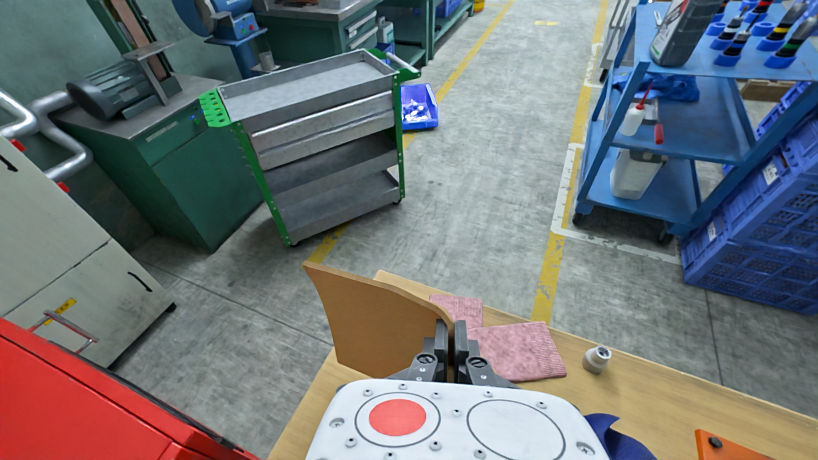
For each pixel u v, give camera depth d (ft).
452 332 0.678
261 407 4.346
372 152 6.125
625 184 5.245
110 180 5.668
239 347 4.910
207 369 4.719
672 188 5.532
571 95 9.186
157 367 4.783
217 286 5.654
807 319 4.734
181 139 4.980
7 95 4.089
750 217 4.191
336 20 6.238
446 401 0.435
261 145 4.505
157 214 5.860
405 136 8.304
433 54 11.249
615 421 1.442
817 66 3.753
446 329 0.677
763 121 6.075
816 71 3.687
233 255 6.087
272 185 5.671
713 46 4.232
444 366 0.608
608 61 9.057
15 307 3.624
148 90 4.795
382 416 0.407
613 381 1.660
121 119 4.667
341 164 5.941
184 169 5.142
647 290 5.133
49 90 4.748
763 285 4.721
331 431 0.393
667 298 5.028
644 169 4.989
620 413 1.568
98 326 4.366
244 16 5.865
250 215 6.760
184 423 1.639
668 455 1.459
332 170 5.842
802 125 3.939
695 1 3.599
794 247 4.227
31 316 3.739
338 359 1.520
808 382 4.227
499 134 8.133
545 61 10.710
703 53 4.195
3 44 4.320
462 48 11.801
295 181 5.704
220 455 1.734
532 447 0.359
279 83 5.166
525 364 1.716
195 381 4.618
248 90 5.019
